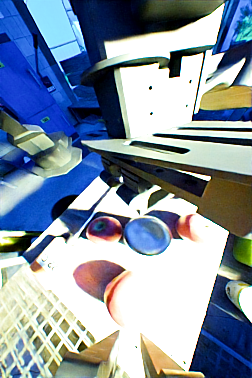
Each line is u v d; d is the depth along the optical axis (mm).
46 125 1496
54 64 1653
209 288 183
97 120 2111
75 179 1377
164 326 170
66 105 2024
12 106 1178
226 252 400
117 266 225
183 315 172
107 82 51
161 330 168
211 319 579
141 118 58
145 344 87
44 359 374
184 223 196
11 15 1209
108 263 231
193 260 207
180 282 194
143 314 143
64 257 228
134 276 175
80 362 60
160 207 276
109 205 307
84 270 232
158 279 202
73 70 1684
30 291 323
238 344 523
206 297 178
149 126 63
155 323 173
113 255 237
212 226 185
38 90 1280
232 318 568
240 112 1189
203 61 55
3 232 333
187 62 52
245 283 332
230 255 393
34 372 596
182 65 52
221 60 70
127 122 57
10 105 1164
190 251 215
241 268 370
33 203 1290
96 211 285
